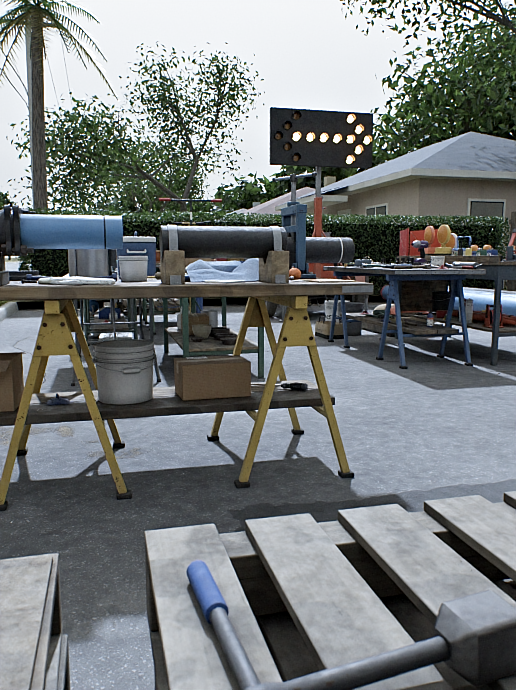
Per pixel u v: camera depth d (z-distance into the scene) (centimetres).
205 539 100.3
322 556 94.6
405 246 690.5
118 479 230.3
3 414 234.3
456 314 615.8
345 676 63.1
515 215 1232.5
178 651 71.9
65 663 95.5
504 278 505.4
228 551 100.5
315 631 75.7
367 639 74.1
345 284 235.7
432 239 622.6
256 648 72.4
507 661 66.5
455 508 112.7
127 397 249.5
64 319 216.9
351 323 704.3
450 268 529.7
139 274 252.7
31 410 240.4
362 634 75.1
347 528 107.7
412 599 85.4
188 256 232.5
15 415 232.8
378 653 71.5
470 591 84.7
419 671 68.4
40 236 217.7
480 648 65.0
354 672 63.5
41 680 70.7
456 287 530.0
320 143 868.1
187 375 255.1
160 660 90.3
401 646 72.8
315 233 899.3
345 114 871.1
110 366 247.2
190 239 228.7
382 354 540.4
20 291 207.0
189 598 83.0
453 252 658.1
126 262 250.9
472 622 66.4
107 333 552.5
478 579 87.9
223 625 72.6
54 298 210.1
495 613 67.7
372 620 78.0
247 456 241.8
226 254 234.9
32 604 83.9
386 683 66.5
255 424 241.9
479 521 107.1
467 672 65.8
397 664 64.7
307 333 240.2
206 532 102.9
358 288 237.1
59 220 219.5
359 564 104.6
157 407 245.2
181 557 94.3
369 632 75.5
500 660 66.1
